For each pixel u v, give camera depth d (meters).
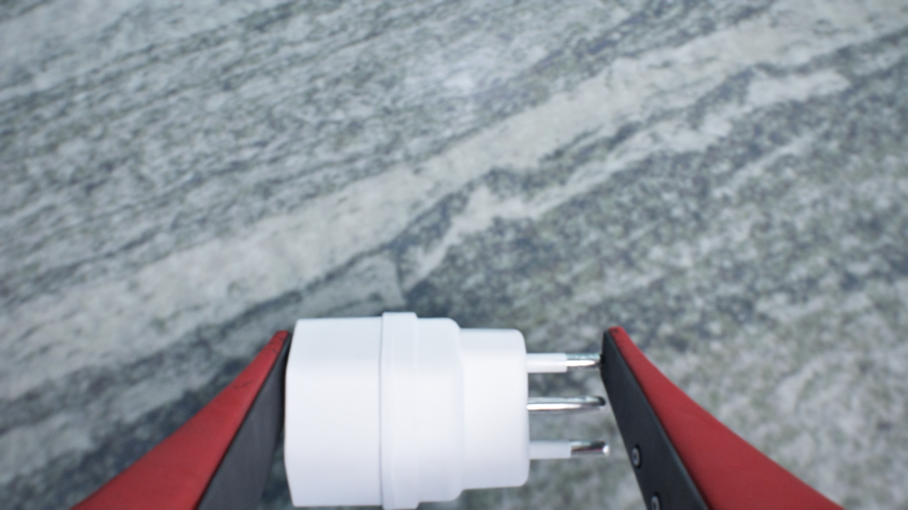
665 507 0.115
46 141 0.270
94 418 0.219
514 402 0.149
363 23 0.292
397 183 0.255
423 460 0.143
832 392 0.215
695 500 0.101
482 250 0.241
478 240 0.243
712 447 0.112
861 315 0.226
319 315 0.232
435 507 0.203
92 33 0.295
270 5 0.299
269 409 0.136
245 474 0.120
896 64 0.272
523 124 0.265
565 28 0.287
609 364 0.154
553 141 0.261
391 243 0.244
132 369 0.226
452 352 0.149
